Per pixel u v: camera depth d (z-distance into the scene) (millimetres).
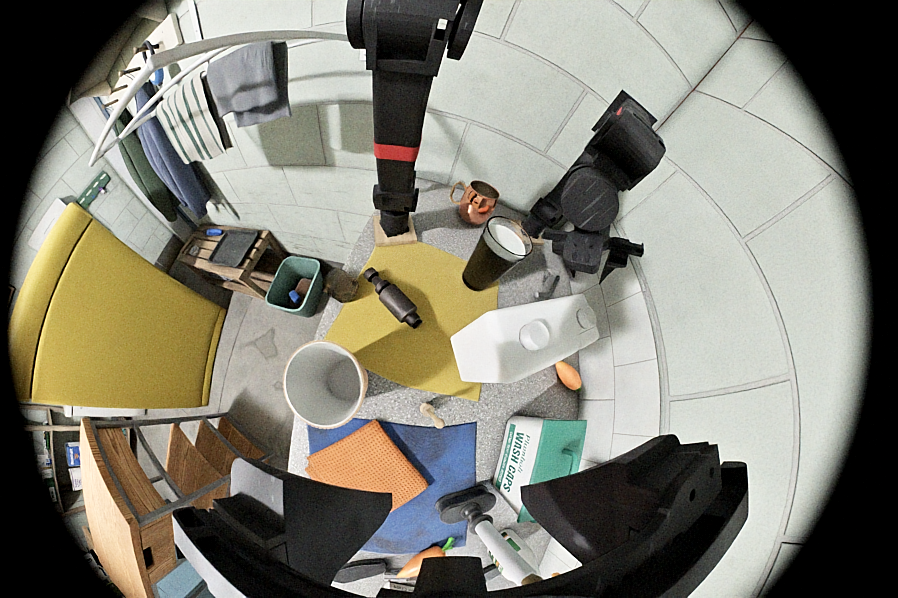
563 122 253
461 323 356
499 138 346
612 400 271
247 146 299
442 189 502
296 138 336
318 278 1040
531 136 317
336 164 457
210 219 611
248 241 706
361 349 295
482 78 206
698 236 123
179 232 695
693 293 143
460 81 221
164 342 339
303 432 220
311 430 224
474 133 347
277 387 885
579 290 450
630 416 216
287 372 163
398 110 106
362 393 177
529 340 185
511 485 207
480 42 123
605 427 261
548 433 206
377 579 118
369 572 118
